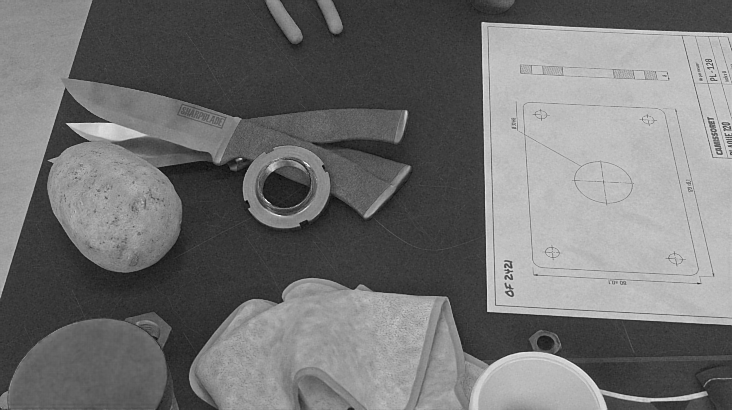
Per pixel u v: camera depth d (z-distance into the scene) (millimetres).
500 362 480
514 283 592
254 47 757
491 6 779
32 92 1958
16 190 1767
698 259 605
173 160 654
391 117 664
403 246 615
